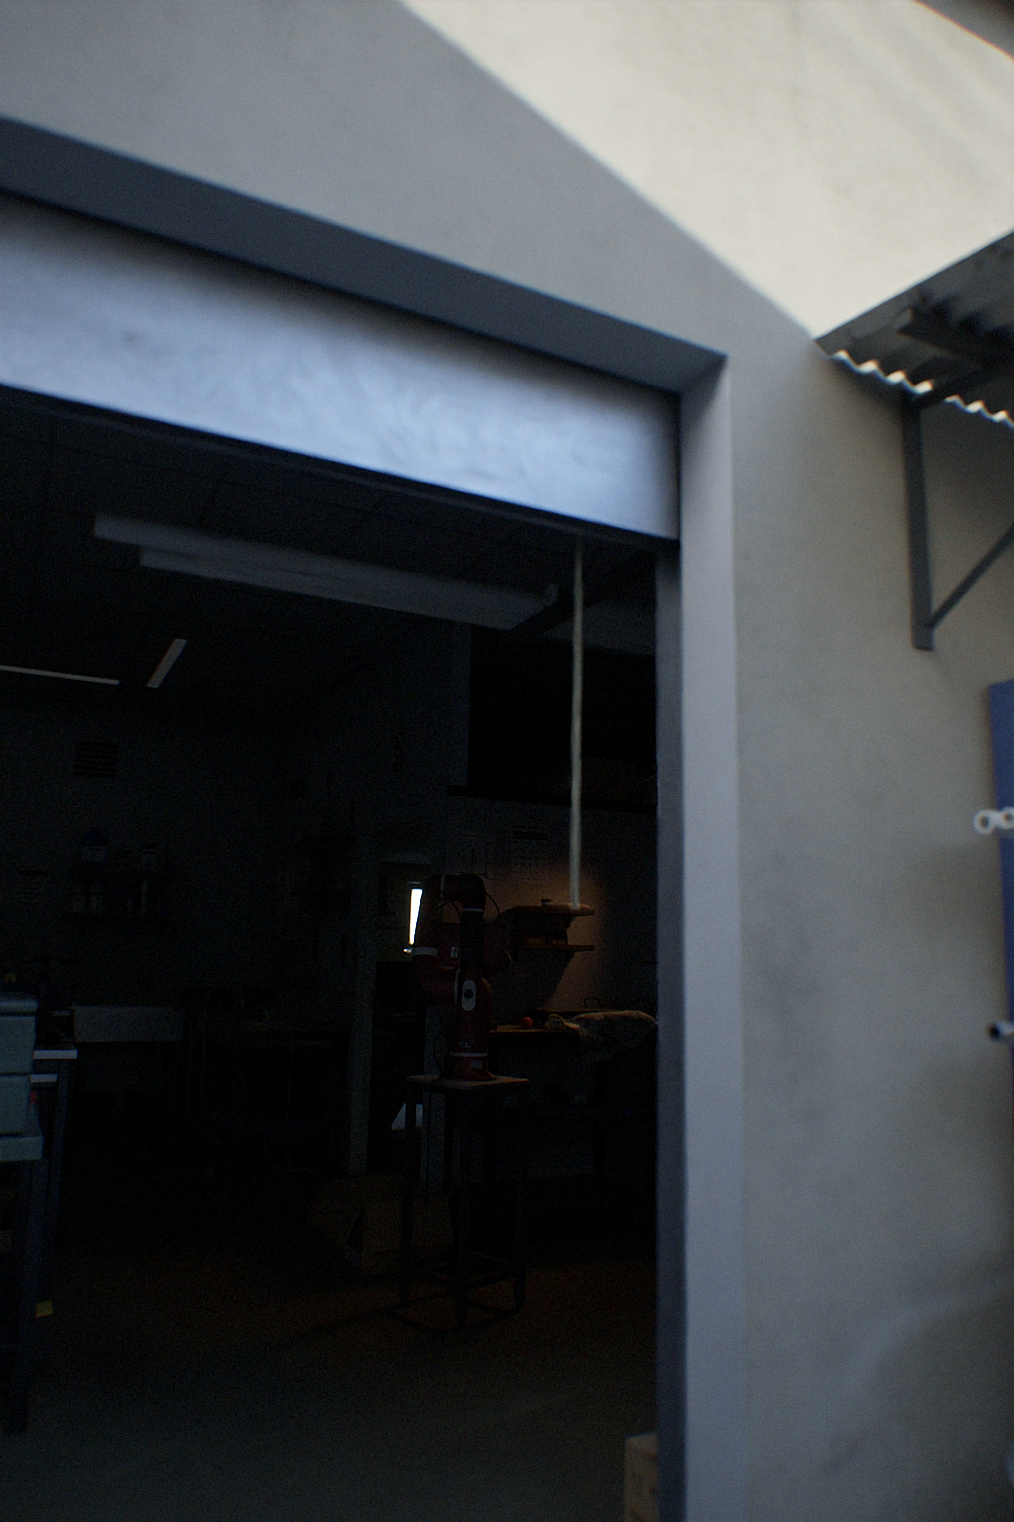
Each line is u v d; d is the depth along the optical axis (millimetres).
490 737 8366
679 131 1914
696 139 1931
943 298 1776
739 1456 1568
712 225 1914
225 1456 2455
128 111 1441
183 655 6248
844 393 2003
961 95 2335
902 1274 1742
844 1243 1698
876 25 2234
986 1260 1832
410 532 4353
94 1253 4077
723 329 1886
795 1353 1623
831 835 1817
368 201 1593
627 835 5372
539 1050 4968
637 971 5276
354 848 6170
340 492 3991
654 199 1859
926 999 1860
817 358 1985
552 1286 3828
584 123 1813
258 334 1656
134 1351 3088
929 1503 1697
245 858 7863
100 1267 3900
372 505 4101
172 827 7659
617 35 1882
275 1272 3909
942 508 2081
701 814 1822
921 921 1883
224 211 1542
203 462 3767
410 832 6325
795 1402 1610
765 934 1720
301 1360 3062
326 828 6141
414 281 1697
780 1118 1678
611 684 6676
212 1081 6988
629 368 1934
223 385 1617
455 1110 4666
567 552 4529
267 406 1645
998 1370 1807
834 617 1900
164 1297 3585
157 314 1587
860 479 1986
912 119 2238
